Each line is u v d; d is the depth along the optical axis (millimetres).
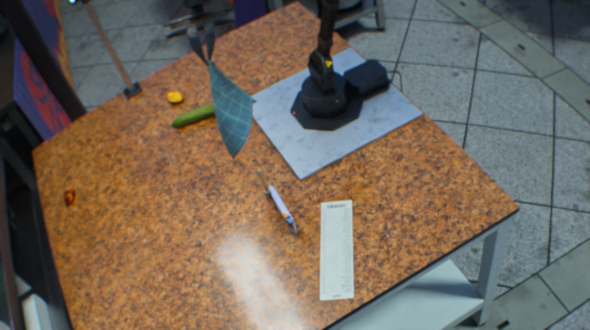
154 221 1402
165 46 2974
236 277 1287
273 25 1756
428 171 1366
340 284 1244
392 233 1291
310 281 1258
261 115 1516
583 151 2226
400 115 1450
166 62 2886
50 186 1538
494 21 2712
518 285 1972
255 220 1358
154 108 1627
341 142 1427
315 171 1395
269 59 1661
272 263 1293
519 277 1985
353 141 1424
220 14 1021
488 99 2425
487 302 1743
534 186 2166
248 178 1427
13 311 1152
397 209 1322
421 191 1339
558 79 2450
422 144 1410
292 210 1358
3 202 1366
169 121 1584
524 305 1931
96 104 2810
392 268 1248
